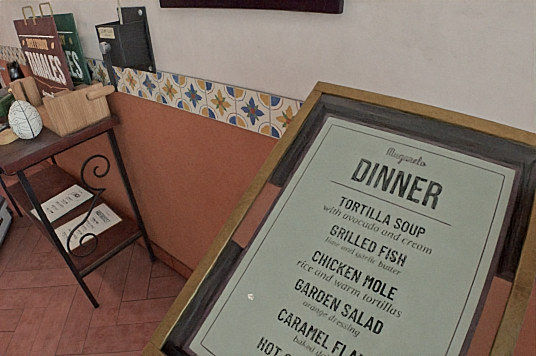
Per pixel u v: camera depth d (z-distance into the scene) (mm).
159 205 1270
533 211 228
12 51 1609
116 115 1102
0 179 1685
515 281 209
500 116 405
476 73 400
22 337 1191
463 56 400
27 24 967
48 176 1815
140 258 1583
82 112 1000
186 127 885
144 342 1206
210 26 651
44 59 1005
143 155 1141
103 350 1170
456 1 371
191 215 1133
